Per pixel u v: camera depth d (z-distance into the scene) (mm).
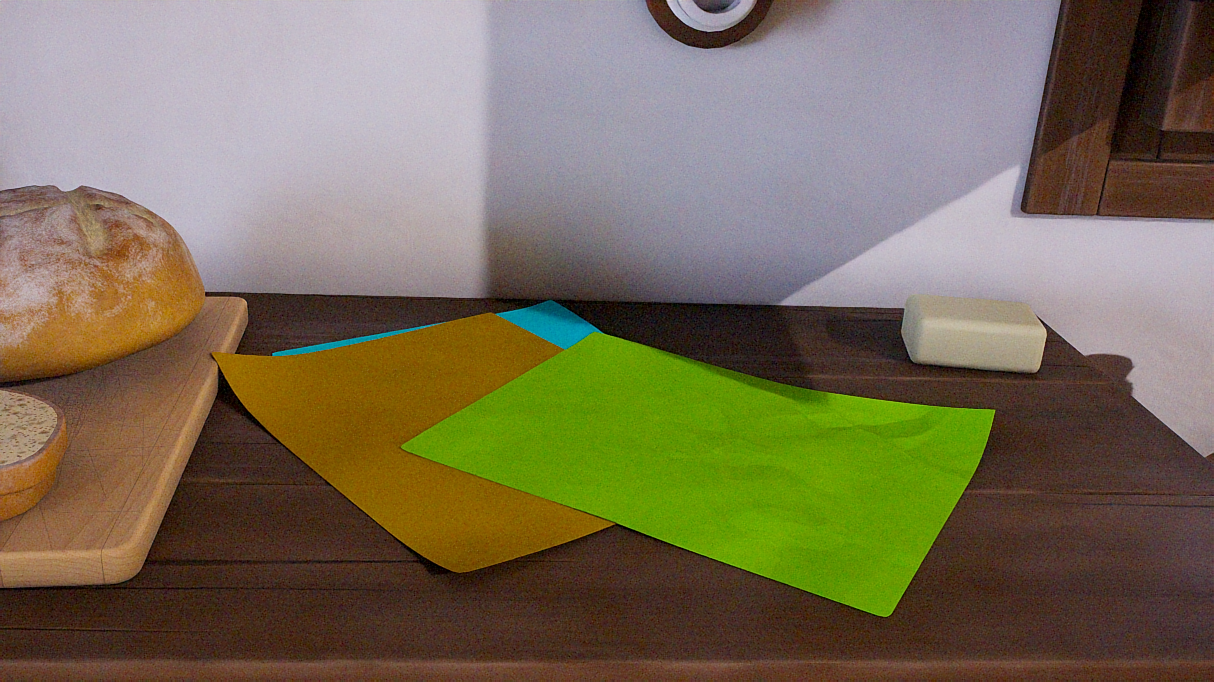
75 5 768
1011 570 542
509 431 650
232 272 848
